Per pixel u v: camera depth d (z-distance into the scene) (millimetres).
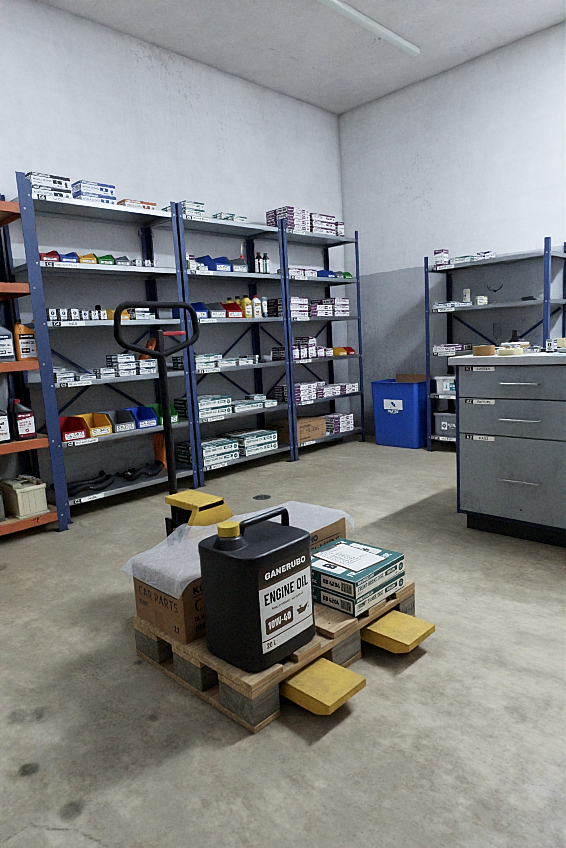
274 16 3777
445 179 4845
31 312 3564
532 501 2615
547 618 1990
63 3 3505
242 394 4876
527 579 2305
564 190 4206
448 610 2088
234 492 3906
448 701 1575
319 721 1524
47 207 3453
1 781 1374
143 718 1578
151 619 1815
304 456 4968
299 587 1605
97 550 2926
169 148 4195
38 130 3519
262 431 4655
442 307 4618
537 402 2532
